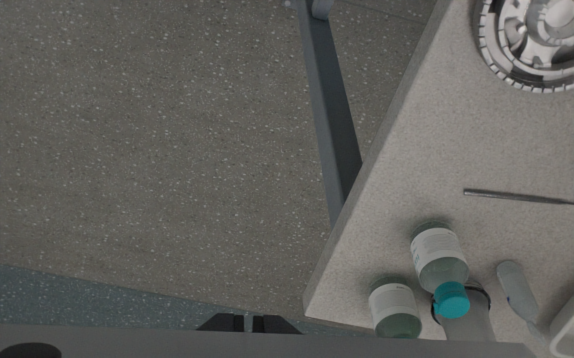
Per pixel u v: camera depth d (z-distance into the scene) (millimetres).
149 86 1483
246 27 1415
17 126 1527
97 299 1832
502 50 564
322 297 733
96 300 1834
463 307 614
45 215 1669
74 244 1723
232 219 1695
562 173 652
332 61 1103
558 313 756
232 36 1425
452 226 684
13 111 1506
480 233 691
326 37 1170
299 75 1480
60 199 1644
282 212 1688
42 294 1815
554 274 726
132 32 1412
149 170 1605
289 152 1590
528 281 730
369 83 1497
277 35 1427
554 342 741
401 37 1439
